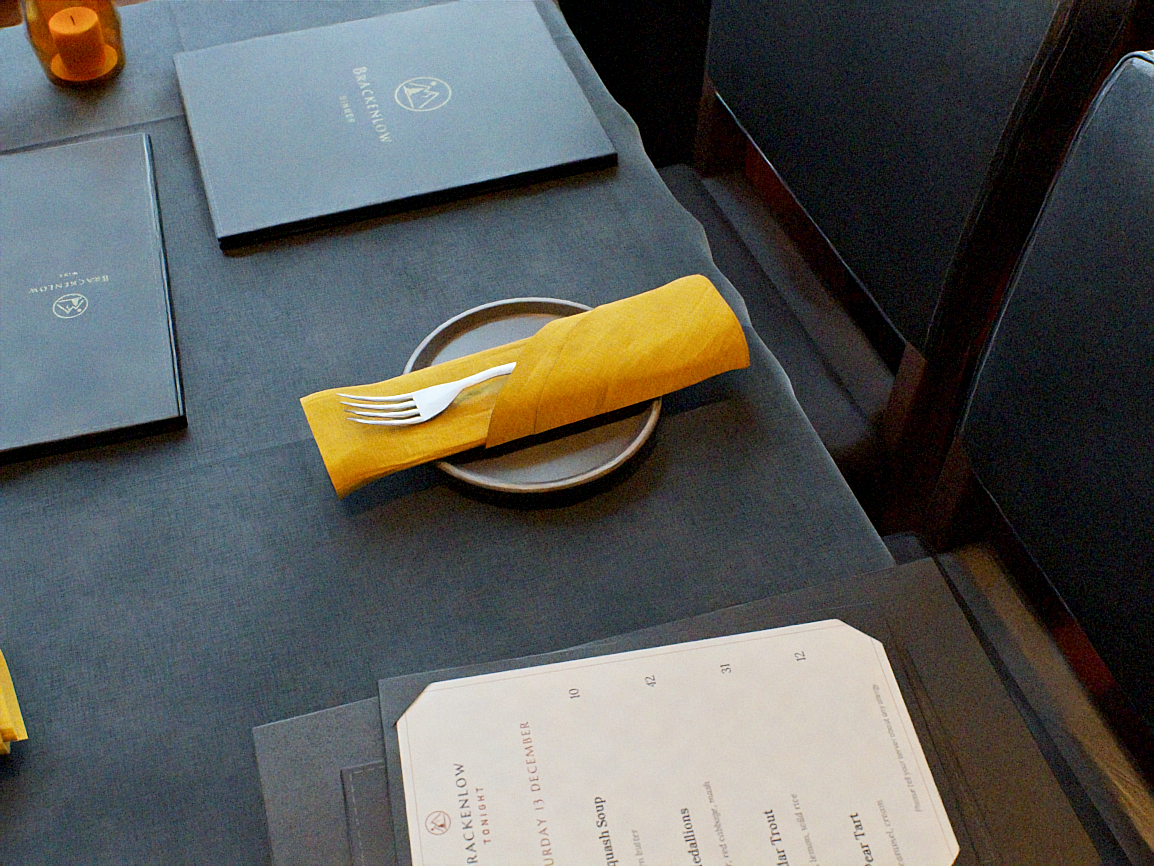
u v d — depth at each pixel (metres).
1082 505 0.972
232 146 1.073
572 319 0.911
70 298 0.966
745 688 0.729
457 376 0.894
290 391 0.927
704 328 0.901
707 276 0.996
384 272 1.000
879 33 1.126
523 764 0.702
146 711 0.774
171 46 1.180
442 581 0.829
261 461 0.888
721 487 0.873
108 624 0.810
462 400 0.881
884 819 0.682
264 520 0.858
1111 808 1.038
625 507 0.864
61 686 0.784
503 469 0.868
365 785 0.700
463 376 0.894
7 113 1.121
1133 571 0.933
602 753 0.706
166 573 0.833
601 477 0.858
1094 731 1.079
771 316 1.358
